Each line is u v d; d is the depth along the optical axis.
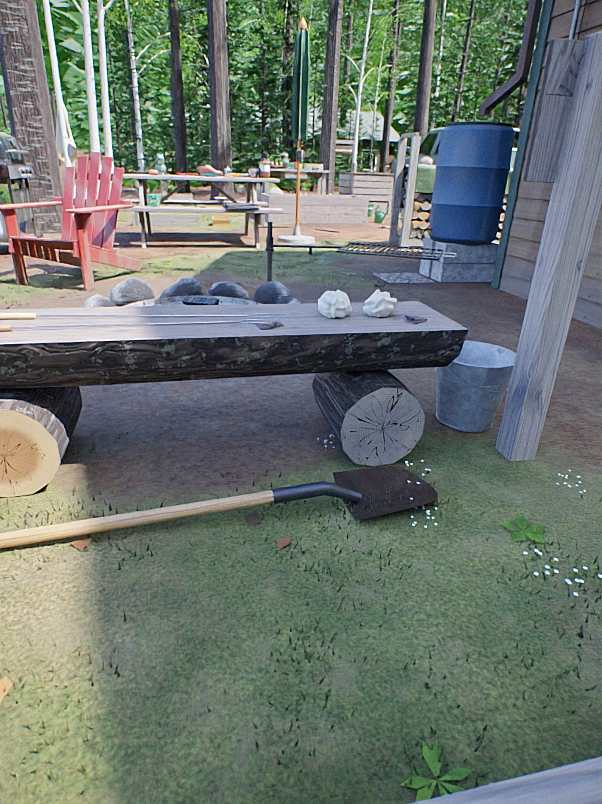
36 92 5.975
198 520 1.297
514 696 0.880
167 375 1.378
